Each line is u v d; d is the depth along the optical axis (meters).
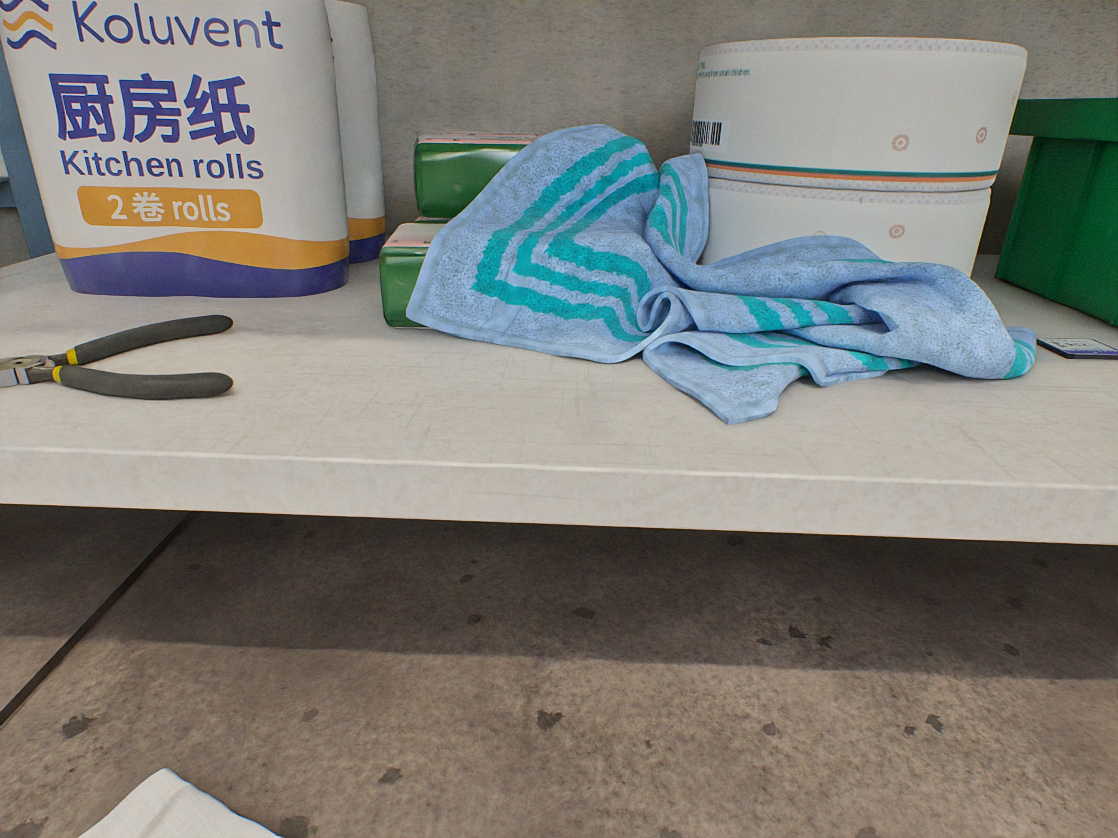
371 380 0.398
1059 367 0.450
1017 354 0.410
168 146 0.508
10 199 0.819
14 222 0.879
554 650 0.460
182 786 0.353
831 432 0.349
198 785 0.364
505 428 0.344
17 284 0.575
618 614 0.495
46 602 0.491
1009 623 0.497
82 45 0.478
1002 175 0.824
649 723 0.408
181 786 0.353
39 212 0.819
